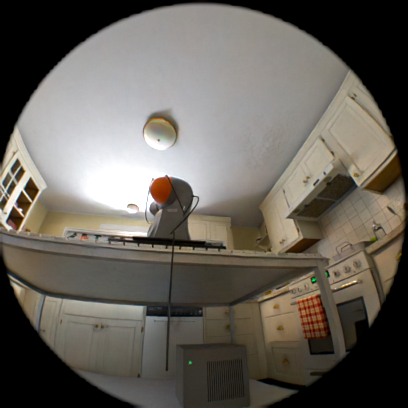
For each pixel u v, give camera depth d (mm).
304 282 1302
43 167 2070
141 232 2918
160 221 728
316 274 779
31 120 1541
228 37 1159
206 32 1131
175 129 1759
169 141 1781
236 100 1560
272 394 781
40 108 1462
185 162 2128
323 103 1549
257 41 1174
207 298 1522
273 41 1164
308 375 1049
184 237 709
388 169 1061
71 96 1432
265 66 1323
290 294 1440
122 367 1422
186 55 1260
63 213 2815
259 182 2436
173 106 1593
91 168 2144
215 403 652
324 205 1775
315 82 1398
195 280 1014
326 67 1277
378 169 1080
